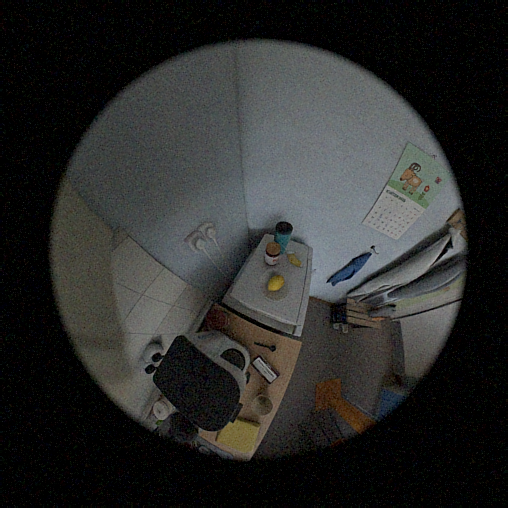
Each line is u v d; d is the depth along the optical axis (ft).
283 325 1.605
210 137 0.723
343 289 2.777
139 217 0.491
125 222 0.398
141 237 0.547
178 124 0.394
